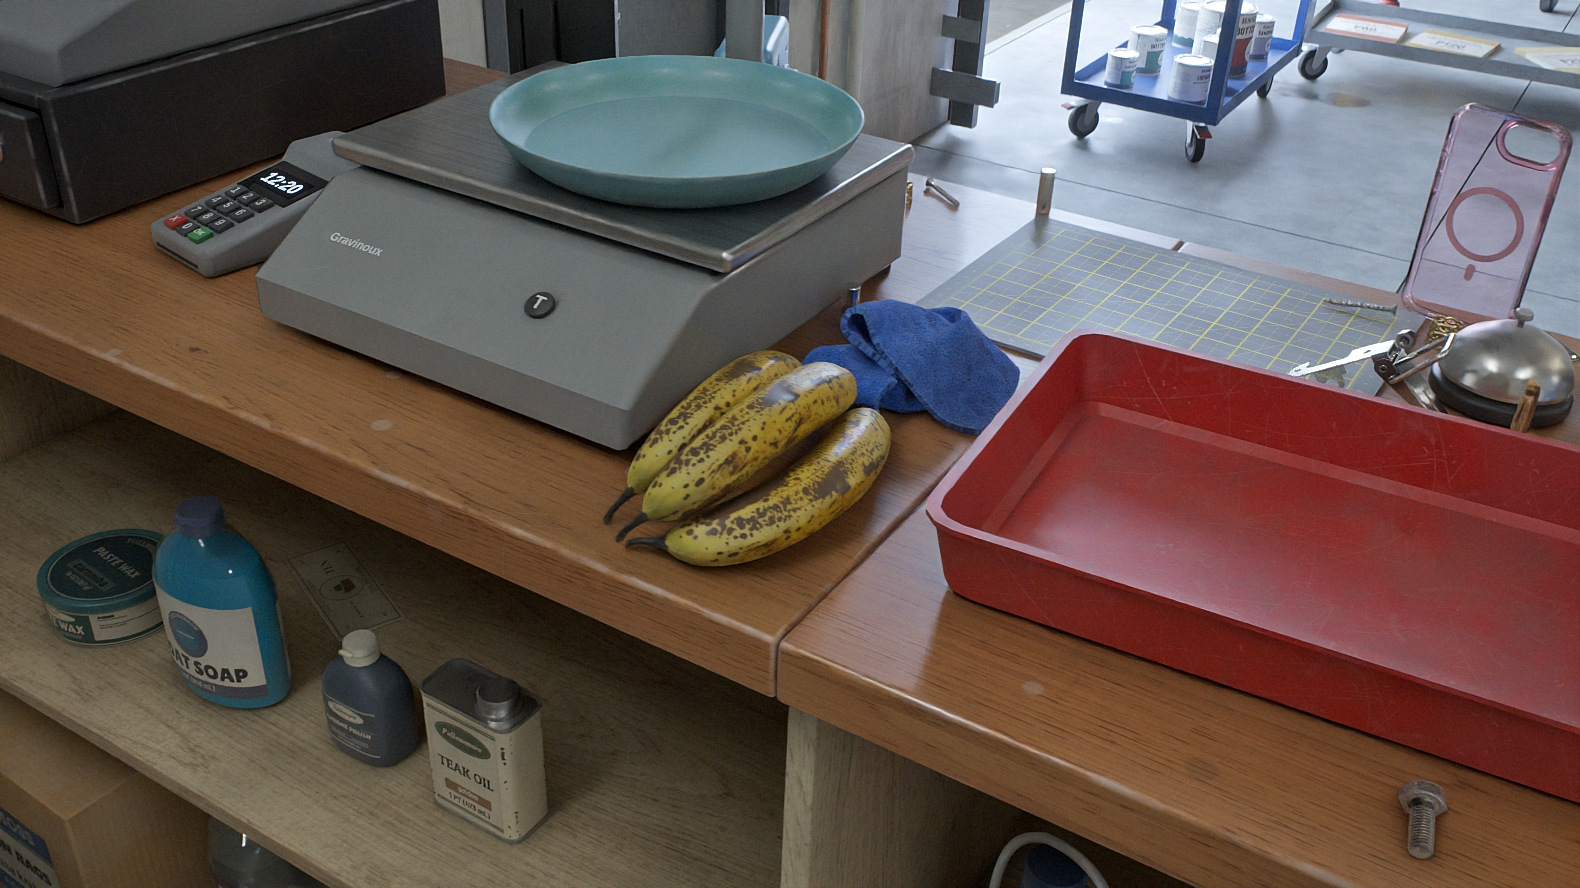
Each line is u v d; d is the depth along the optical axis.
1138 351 0.870
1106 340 0.877
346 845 1.156
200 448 1.651
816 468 0.753
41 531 1.503
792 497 0.737
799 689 0.699
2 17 1.062
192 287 0.997
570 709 1.301
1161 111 4.022
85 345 0.921
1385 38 4.686
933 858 1.017
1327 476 0.835
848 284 0.959
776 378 0.769
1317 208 3.820
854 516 0.787
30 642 1.352
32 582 1.429
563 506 0.785
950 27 4.087
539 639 1.383
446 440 0.839
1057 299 1.026
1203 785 0.622
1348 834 0.600
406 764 1.235
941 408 0.871
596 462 0.824
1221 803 0.613
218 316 0.962
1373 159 4.164
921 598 0.727
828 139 0.971
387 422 0.853
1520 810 0.616
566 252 0.869
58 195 1.065
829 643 0.694
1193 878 0.618
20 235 1.060
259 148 1.187
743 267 0.862
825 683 0.687
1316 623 0.717
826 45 3.516
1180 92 4.045
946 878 1.064
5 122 1.038
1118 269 1.074
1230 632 0.651
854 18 3.586
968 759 0.659
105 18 1.051
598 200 0.883
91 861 1.389
